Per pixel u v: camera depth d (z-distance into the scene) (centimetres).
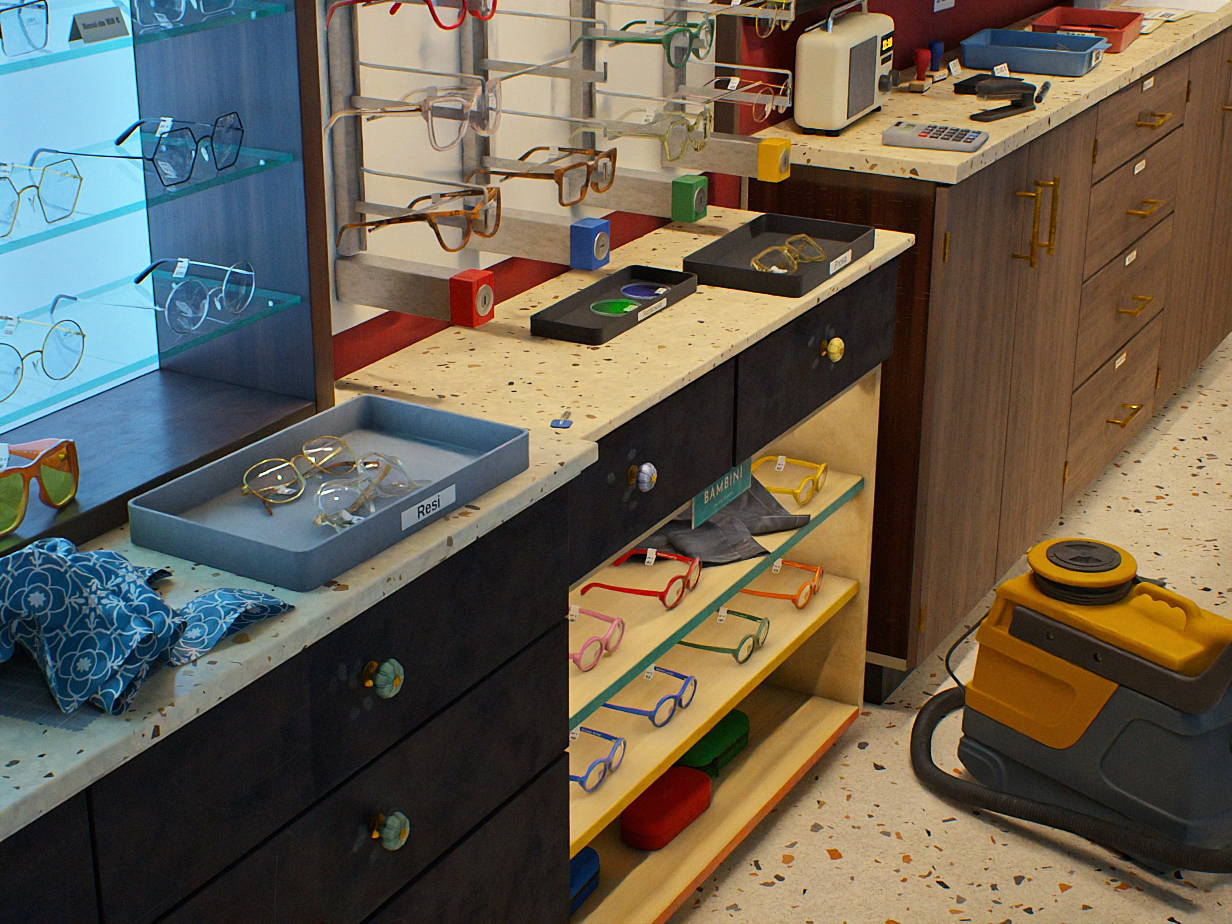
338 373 231.8
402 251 235.4
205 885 152.2
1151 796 285.6
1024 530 367.1
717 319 252.9
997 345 333.2
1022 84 328.0
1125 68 367.5
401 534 167.5
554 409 222.3
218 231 190.2
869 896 284.3
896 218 303.8
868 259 278.6
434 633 173.8
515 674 187.7
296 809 160.5
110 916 142.7
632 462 229.6
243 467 177.6
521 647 187.7
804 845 296.5
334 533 168.2
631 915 264.3
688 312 255.6
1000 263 326.6
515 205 255.2
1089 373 386.3
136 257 193.7
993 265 323.7
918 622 324.2
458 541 170.4
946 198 299.1
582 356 239.2
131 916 144.8
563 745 198.8
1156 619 289.2
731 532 281.3
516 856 194.5
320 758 162.1
